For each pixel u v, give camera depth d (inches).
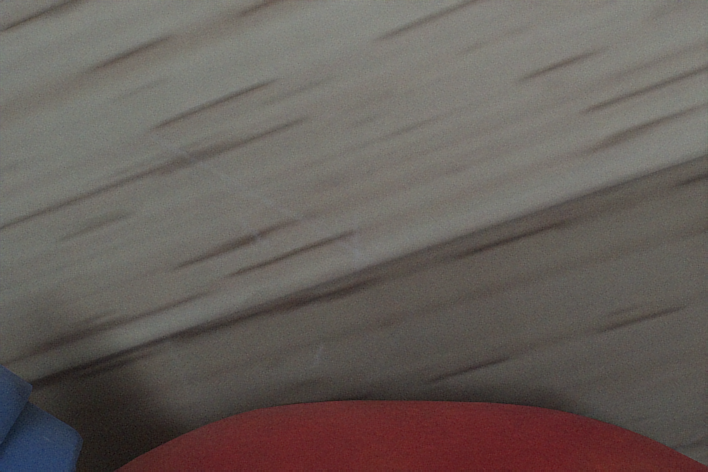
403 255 3.46
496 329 3.58
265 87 3.19
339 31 3.08
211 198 3.41
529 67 3.10
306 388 3.78
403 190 3.34
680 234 3.34
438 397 3.75
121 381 3.82
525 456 2.71
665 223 3.32
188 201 3.42
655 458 2.83
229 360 3.74
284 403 3.82
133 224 3.48
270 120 3.25
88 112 3.28
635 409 3.71
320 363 3.71
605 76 3.09
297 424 2.92
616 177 3.26
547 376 3.66
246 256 3.51
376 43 3.09
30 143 3.35
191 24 3.11
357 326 3.62
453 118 3.20
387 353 3.67
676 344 3.55
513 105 3.16
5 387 2.24
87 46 3.17
